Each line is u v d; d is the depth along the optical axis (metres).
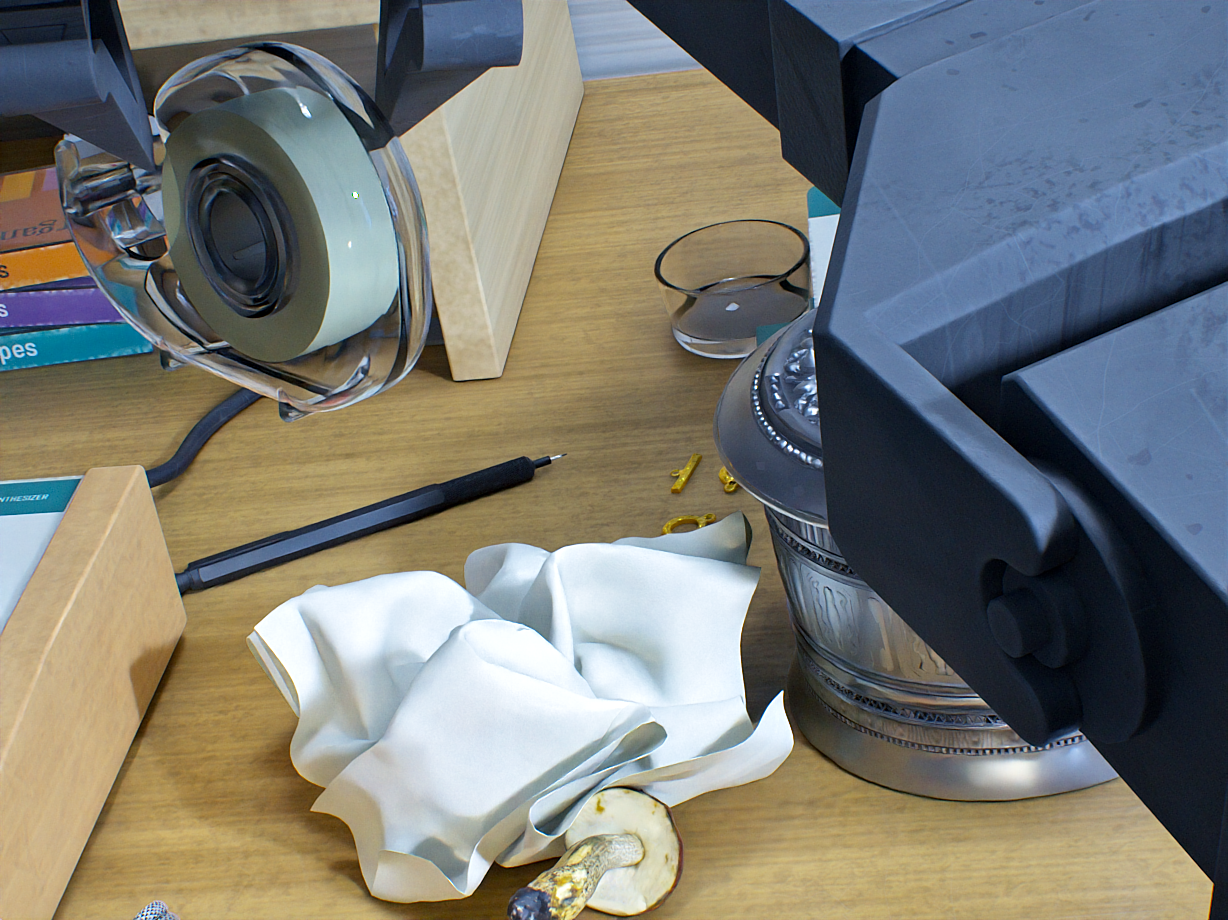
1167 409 0.287
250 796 1.013
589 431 1.164
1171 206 0.316
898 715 0.952
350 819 0.965
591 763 0.919
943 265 0.310
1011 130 0.325
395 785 0.935
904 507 0.305
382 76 0.711
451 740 0.924
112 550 1.030
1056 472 0.288
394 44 0.703
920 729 0.950
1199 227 0.318
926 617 0.310
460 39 0.652
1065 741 0.944
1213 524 0.277
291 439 1.195
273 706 1.052
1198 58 0.331
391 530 1.130
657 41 1.430
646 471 1.135
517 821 0.928
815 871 0.936
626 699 0.968
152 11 1.132
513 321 1.231
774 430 0.939
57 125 0.680
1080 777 0.945
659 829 0.931
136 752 1.043
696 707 0.945
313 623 0.978
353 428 1.194
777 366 0.962
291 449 1.188
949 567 0.301
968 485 0.291
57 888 0.971
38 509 1.052
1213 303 0.296
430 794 0.933
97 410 1.238
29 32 0.640
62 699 0.984
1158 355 0.291
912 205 0.318
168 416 1.224
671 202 1.302
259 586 1.114
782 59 0.363
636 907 0.929
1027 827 0.937
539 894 0.892
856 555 0.319
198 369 1.252
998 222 0.314
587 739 0.928
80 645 1.000
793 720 0.999
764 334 1.145
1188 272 0.320
